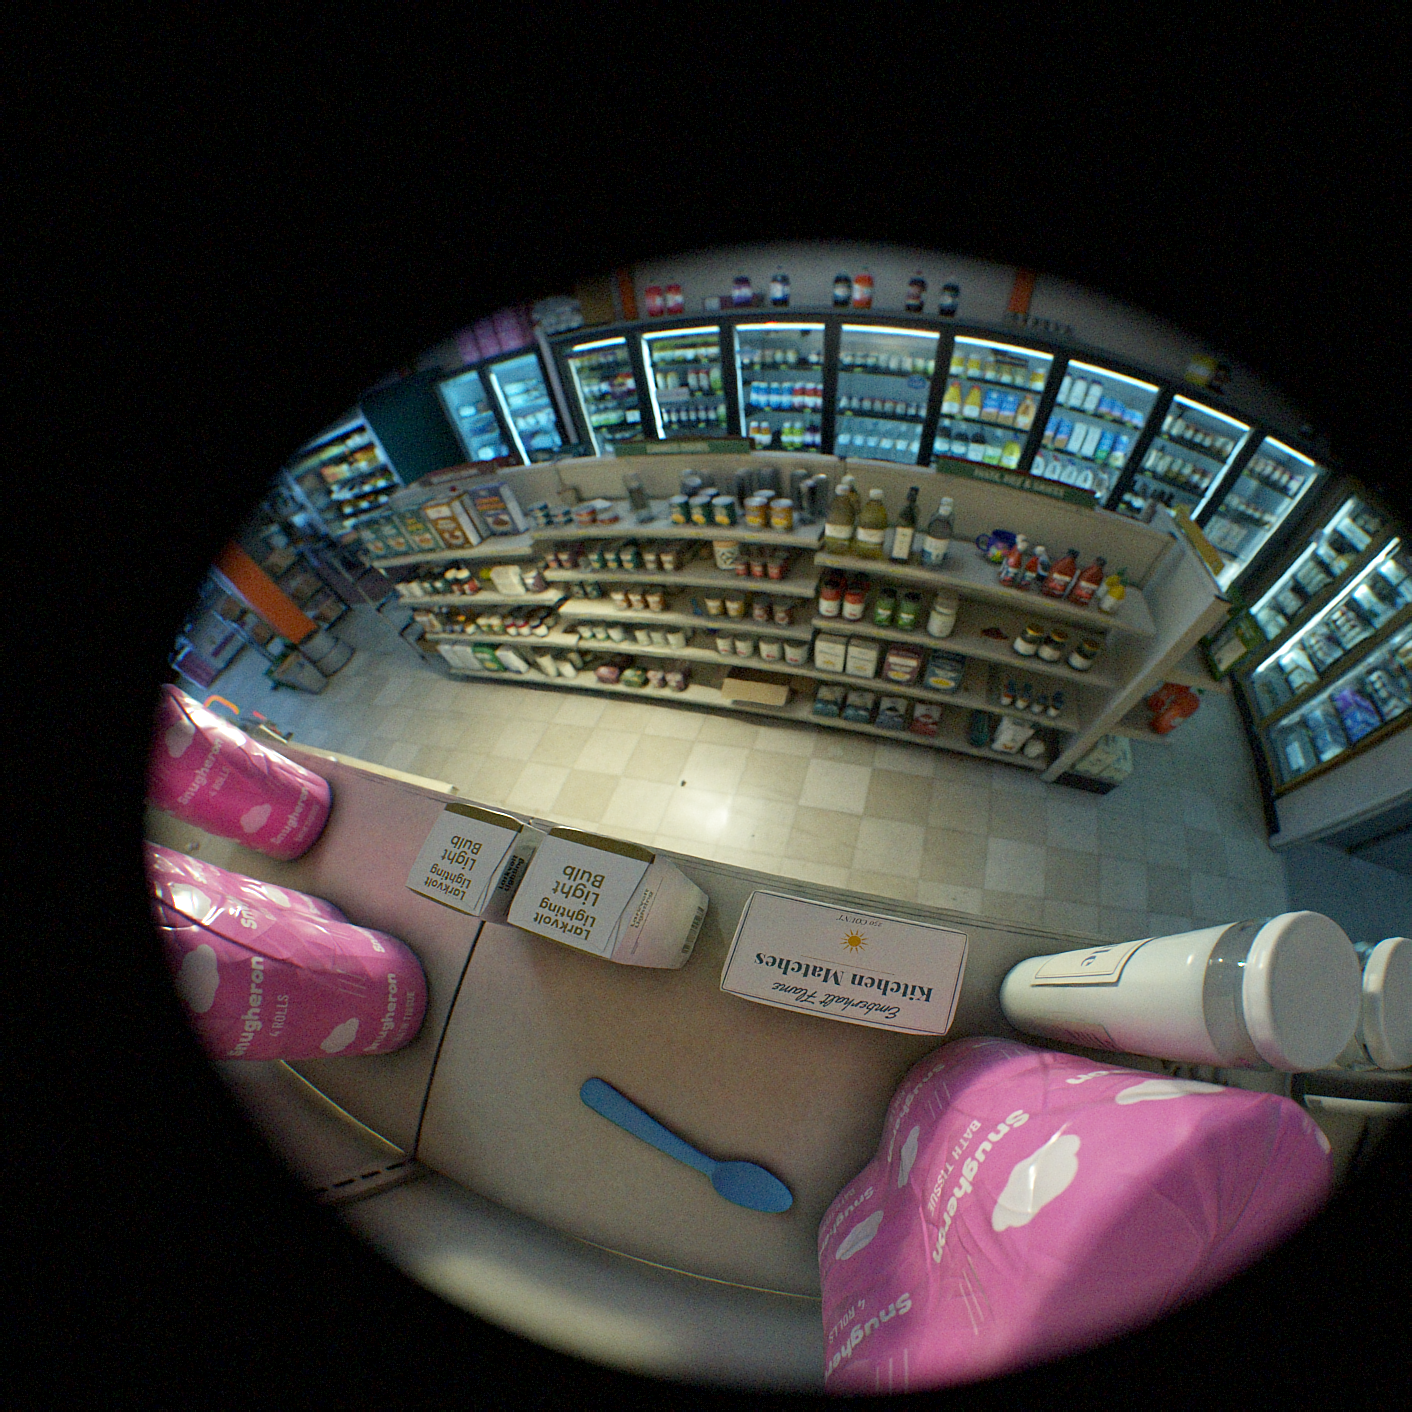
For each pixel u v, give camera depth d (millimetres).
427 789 332
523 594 1738
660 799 2169
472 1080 233
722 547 1471
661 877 203
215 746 184
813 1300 180
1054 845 2122
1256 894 2015
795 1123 238
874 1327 84
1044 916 1963
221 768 191
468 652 2191
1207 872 2072
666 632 1911
